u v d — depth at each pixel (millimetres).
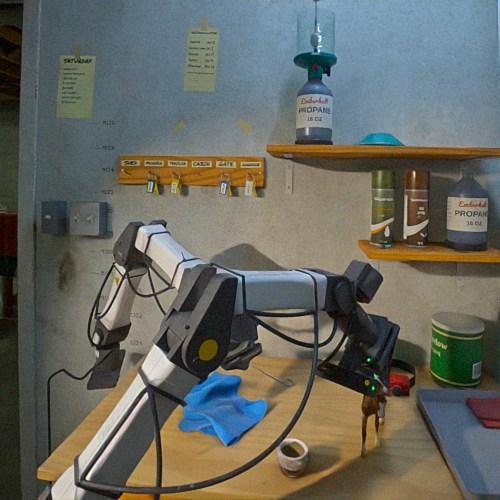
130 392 444
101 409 808
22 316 1172
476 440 720
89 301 1162
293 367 1027
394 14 1072
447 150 878
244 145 1114
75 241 1165
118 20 1149
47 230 1123
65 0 1166
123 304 914
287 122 1102
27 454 1174
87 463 402
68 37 1165
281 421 787
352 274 672
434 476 635
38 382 1180
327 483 619
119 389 890
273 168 1107
